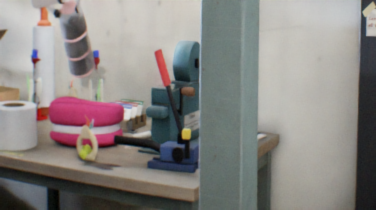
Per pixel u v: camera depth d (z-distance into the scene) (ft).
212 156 2.514
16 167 7.285
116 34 9.634
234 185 2.489
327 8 8.613
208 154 2.519
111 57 9.673
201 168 2.531
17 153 7.439
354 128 8.542
